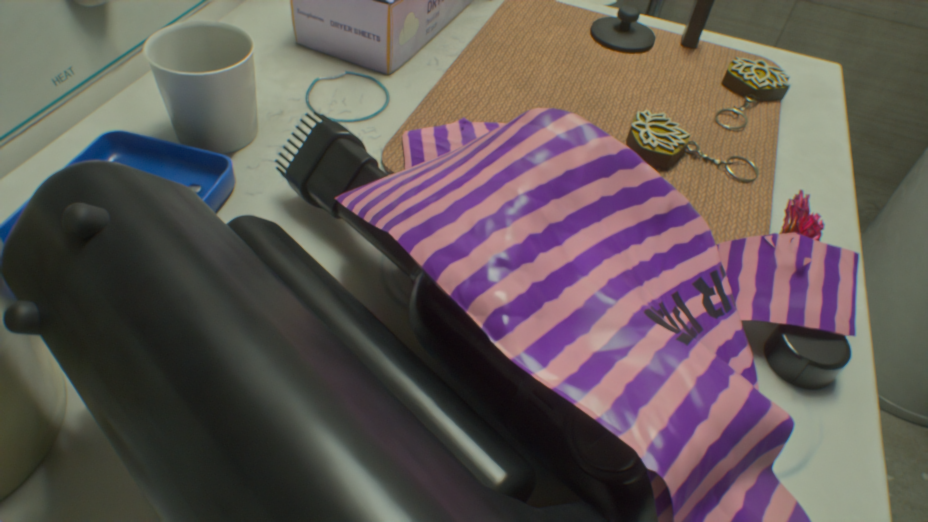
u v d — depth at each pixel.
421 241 0.278
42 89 0.429
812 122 0.552
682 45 0.609
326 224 0.412
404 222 0.289
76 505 0.282
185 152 0.421
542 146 0.304
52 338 0.220
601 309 0.275
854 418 0.354
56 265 0.223
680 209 0.337
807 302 0.362
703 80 0.571
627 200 0.321
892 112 1.540
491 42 0.579
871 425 0.352
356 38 0.522
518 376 0.276
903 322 1.370
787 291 0.363
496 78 0.540
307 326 0.224
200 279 0.210
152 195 0.243
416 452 0.191
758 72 0.563
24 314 0.221
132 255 0.213
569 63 0.568
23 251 0.233
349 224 0.383
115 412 0.199
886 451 1.423
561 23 0.616
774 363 0.367
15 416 0.266
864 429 0.349
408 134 0.467
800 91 0.585
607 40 0.591
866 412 0.357
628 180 0.320
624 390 0.243
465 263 0.267
